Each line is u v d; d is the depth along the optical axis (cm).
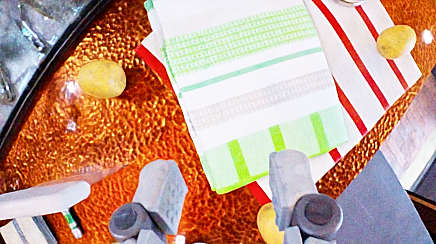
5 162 21.7
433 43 21.8
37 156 21.8
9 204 9.8
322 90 20.0
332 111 20.0
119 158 22.0
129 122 21.8
